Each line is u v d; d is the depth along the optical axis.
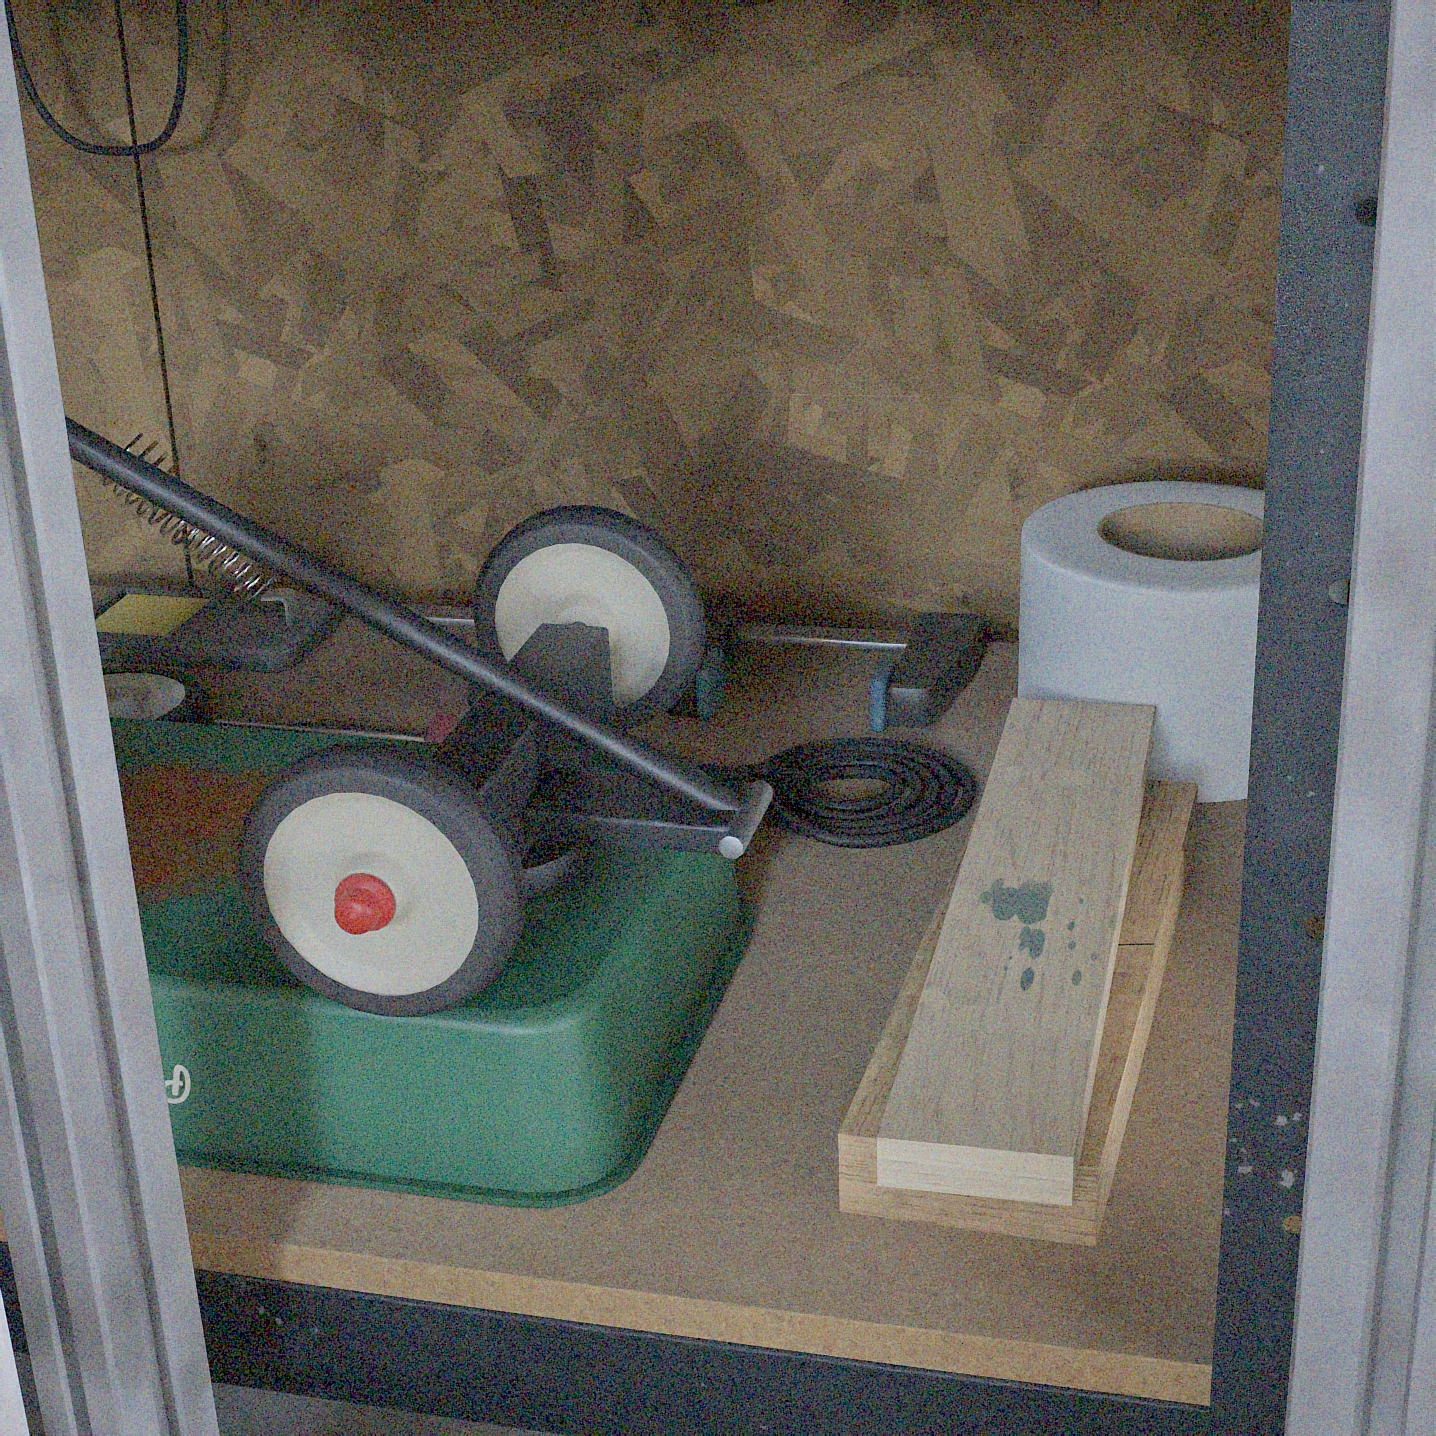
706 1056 0.942
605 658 0.998
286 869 0.818
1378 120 0.597
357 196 1.372
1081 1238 0.823
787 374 1.351
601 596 1.013
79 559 0.673
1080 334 1.301
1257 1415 0.763
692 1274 0.818
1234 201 1.252
